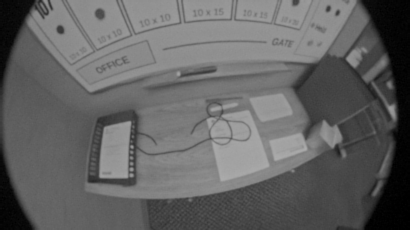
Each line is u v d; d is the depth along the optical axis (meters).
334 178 0.818
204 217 0.882
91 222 0.326
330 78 0.300
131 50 0.278
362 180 0.613
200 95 0.563
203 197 0.984
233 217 0.858
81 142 0.463
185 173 0.405
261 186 0.979
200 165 0.417
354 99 0.202
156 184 0.387
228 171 0.398
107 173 0.398
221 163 0.415
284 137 0.439
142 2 0.172
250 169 0.394
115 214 0.530
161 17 0.217
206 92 0.548
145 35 0.251
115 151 0.449
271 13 0.217
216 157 0.428
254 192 0.959
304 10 0.183
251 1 0.193
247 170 0.393
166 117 0.526
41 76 0.202
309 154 0.384
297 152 0.398
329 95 0.324
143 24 0.222
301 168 0.995
